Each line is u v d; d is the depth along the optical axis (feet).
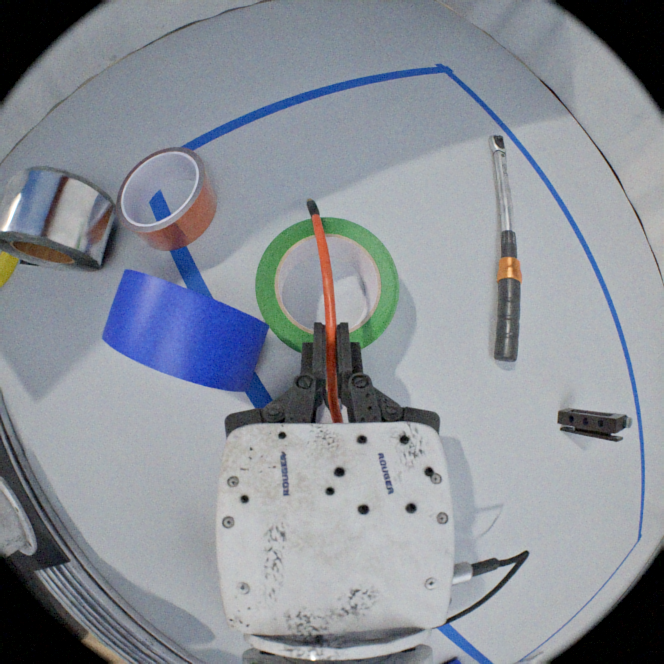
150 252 0.887
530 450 0.939
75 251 0.603
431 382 0.928
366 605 0.237
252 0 1.045
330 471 0.374
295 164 0.961
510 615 0.851
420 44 1.125
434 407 0.921
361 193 0.970
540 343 0.983
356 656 0.165
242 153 0.950
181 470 0.829
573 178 1.116
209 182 0.815
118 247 0.877
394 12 1.167
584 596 0.891
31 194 0.443
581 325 1.017
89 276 0.856
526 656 0.803
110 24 0.652
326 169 0.969
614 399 1.010
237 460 0.389
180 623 0.730
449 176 1.015
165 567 0.772
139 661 0.528
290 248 0.778
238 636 0.752
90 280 0.855
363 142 0.996
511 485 0.919
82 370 0.823
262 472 0.374
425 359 0.933
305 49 1.042
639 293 1.106
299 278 0.922
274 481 0.363
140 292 0.506
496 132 1.079
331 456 0.393
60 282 0.840
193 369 0.529
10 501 0.540
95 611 0.575
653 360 1.082
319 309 0.919
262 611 0.231
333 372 0.662
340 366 0.545
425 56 1.110
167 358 0.504
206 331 0.538
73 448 0.786
